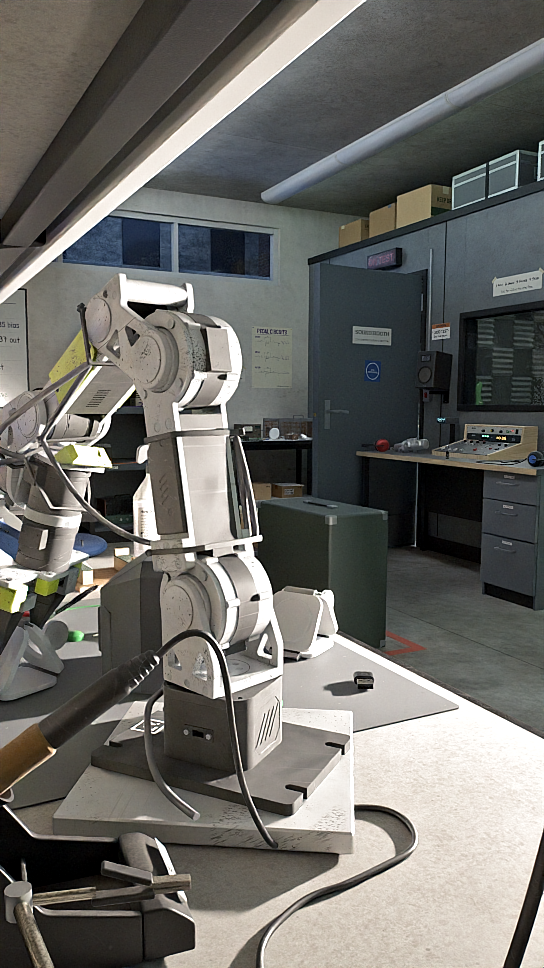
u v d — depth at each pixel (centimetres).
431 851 53.3
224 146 542.9
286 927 45.5
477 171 518.5
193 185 640.2
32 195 55.4
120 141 42.4
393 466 574.3
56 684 84.1
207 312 682.8
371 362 553.4
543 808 59.0
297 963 42.6
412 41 384.8
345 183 632.3
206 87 36.9
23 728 72.6
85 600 119.9
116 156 50.9
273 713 62.7
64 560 79.1
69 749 68.3
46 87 40.8
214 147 545.1
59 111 44.1
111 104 37.1
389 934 44.9
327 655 94.2
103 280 638.9
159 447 61.6
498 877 50.4
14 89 41.1
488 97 454.3
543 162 467.1
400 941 44.3
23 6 32.5
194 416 62.1
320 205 702.6
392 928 45.4
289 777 58.1
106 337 64.3
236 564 61.3
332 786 58.6
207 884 49.5
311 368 726.7
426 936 44.8
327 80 431.5
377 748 69.2
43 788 61.3
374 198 677.9
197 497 61.4
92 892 33.9
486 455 460.4
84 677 86.2
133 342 62.5
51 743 42.2
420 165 583.9
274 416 723.0
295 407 732.2
